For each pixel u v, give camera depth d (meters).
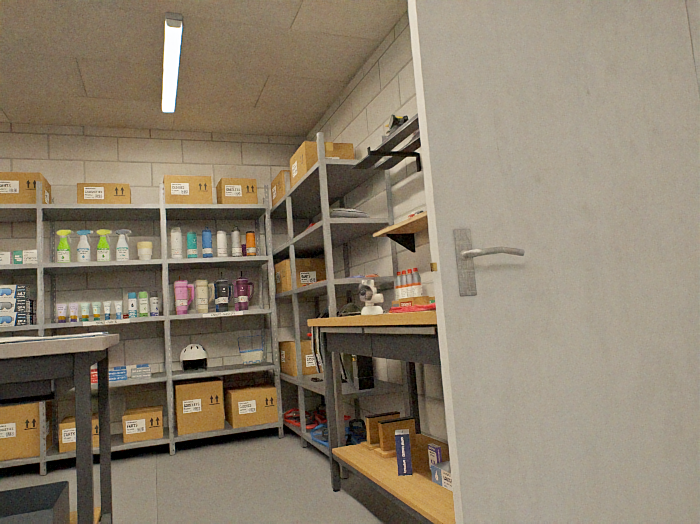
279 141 4.919
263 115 4.413
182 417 3.933
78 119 4.207
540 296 1.235
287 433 4.250
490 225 1.221
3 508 1.881
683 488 1.283
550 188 1.280
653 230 1.353
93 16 2.855
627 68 1.394
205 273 4.541
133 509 2.723
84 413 1.535
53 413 4.018
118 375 3.830
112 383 3.740
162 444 4.195
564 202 1.286
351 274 4.011
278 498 2.723
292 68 3.622
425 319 1.640
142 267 4.108
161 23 2.969
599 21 1.386
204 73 3.598
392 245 3.245
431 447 2.270
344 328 2.415
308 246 4.075
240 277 4.227
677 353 1.327
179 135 4.608
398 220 3.224
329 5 2.919
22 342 1.498
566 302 1.253
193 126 4.539
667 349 1.320
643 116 1.389
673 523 1.263
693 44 1.522
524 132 1.278
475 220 1.211
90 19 2.880
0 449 3.512
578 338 1.251
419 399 3.047
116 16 2.871
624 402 1.265
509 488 1.155
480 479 1.138
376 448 2.684
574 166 1.307
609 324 1.280
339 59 3.545
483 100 1.256
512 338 1.201
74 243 4.218
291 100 4.152
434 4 1.250
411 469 2.227
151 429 3.848
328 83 3.899
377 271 3.548
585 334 1.258
